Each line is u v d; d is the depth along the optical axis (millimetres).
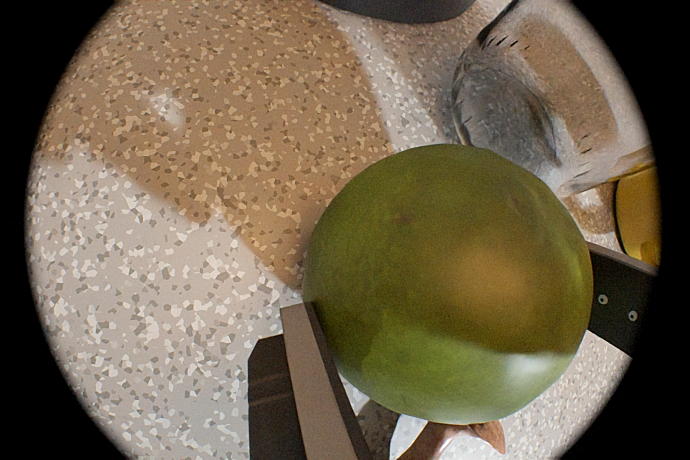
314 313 52
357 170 118
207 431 85
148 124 98
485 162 53
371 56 132
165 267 91
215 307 93
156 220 93
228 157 104
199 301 92
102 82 96
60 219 84
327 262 55
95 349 80
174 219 95
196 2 113
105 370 80
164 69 104
